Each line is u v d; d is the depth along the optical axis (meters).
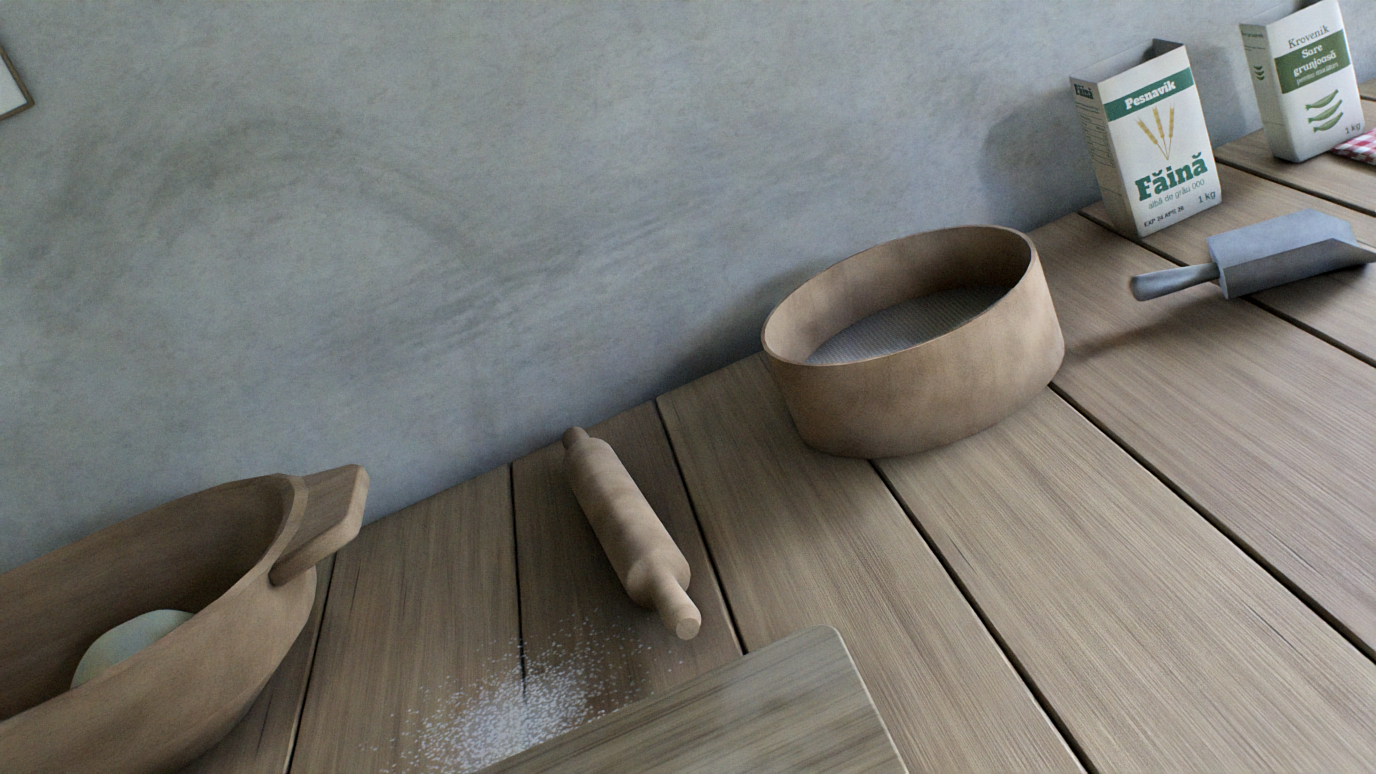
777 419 1.214
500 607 1.100
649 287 1.360
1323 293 1.018
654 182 1.323
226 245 1.281
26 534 1.351
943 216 1.382
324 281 1.308
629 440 1.306
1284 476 0.833
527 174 1.301
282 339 1.321
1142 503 0.870
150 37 1.204
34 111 1.210
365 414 1.362
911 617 0.862
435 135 1.275
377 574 1.257
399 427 1.372
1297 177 1.229
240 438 1.351
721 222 1.348
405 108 1.261
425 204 1.296
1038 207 1.394
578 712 0.917
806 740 0.766
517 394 1.379
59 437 1.321
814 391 1.076
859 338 1.233
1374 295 0.984
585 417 1.400
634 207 1.329
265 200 1.271
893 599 0.888
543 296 1.347
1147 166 1.219
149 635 1.101
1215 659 0.713
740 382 1.325
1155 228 1.246
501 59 1.259
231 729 1.089
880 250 1.249
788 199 1.350
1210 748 0.658
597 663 0.964
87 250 1.262
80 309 1.280
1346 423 0.855
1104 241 1.278
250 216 1.274
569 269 1.341
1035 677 0.761
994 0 1.310
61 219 1.248
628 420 1.353
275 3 1.210
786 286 1.382
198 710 0.999
